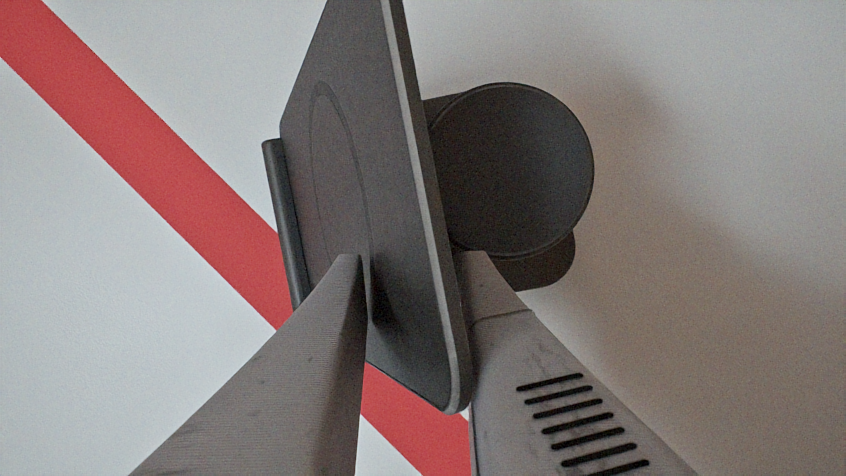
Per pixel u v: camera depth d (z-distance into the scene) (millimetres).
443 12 189
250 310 193
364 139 89
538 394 70
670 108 186
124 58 194
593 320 188
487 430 67
